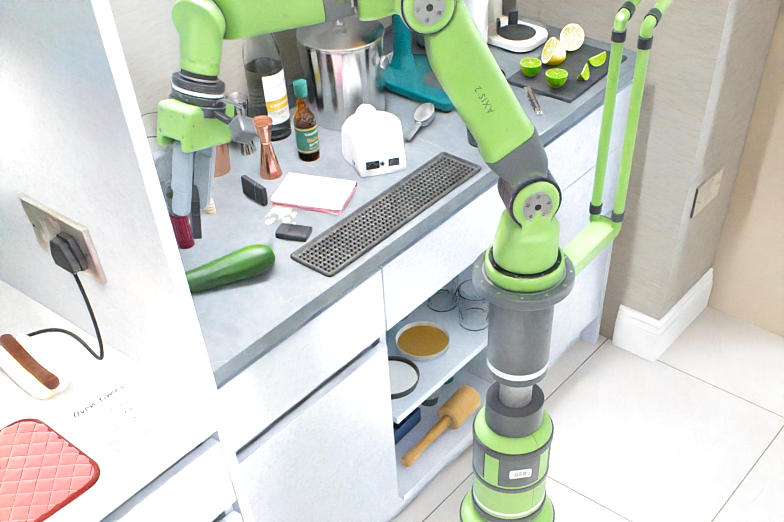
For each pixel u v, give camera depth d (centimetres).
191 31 106.3
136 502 130.5
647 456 249.3
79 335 142.8
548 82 196.7
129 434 128.8
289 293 154.1
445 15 111.0
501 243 141.4
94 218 117.8
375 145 173.6
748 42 216.6
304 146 178.5
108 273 125.5
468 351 216.4
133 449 126.9
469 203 182.8
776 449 250.5
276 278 156.8
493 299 144.2
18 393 134.4
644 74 137.6
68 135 108.5
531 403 168.6
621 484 242.8
